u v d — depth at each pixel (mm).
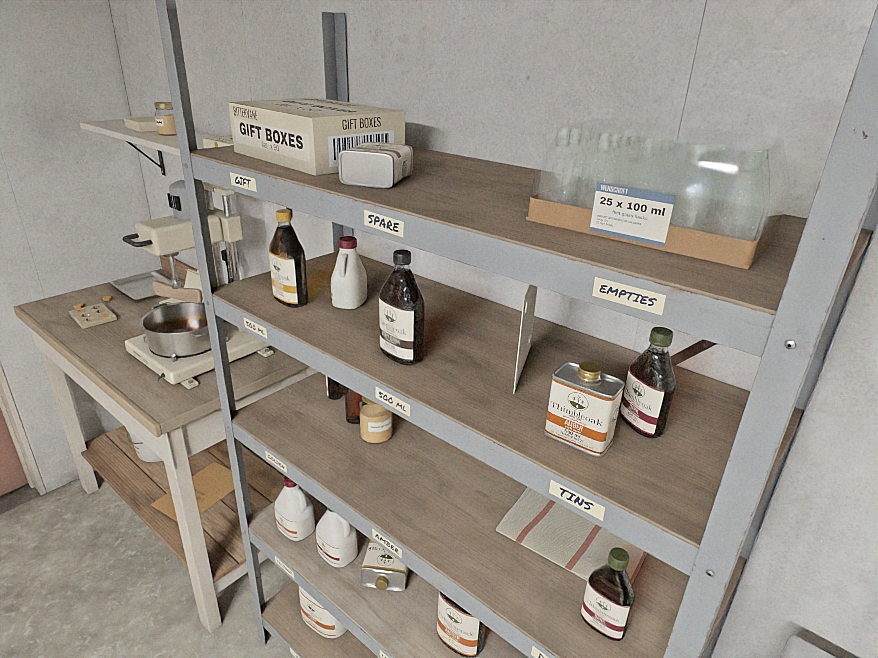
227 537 2019
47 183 2126
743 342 595
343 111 1099
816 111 854
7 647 1861
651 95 996
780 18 846
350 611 1439
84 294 2226
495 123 1214
